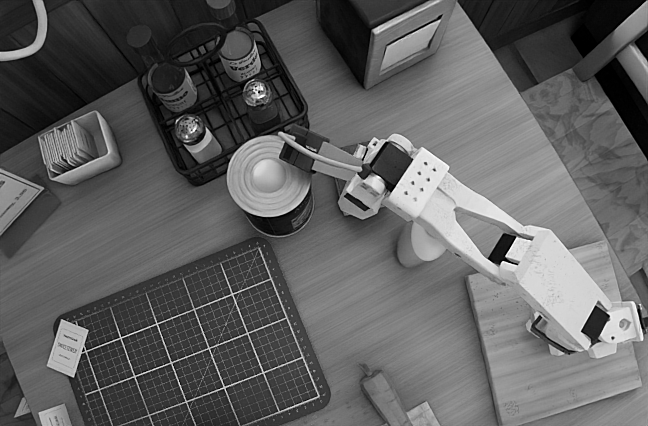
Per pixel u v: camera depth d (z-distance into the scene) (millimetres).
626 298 600
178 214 637
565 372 570
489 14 1201
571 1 1371
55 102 731
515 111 651
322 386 589
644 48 1198
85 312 613
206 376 595
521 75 1457
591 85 966
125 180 647
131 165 651
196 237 630
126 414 588
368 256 620
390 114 654
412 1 520
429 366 593
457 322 602
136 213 638
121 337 606
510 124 647
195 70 668
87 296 620
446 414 582
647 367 583
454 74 663
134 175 648
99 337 606
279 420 583
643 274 1339
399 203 415
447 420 580
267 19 685
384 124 652
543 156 638
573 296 427
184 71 578
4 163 657
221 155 585
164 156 652
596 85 966
